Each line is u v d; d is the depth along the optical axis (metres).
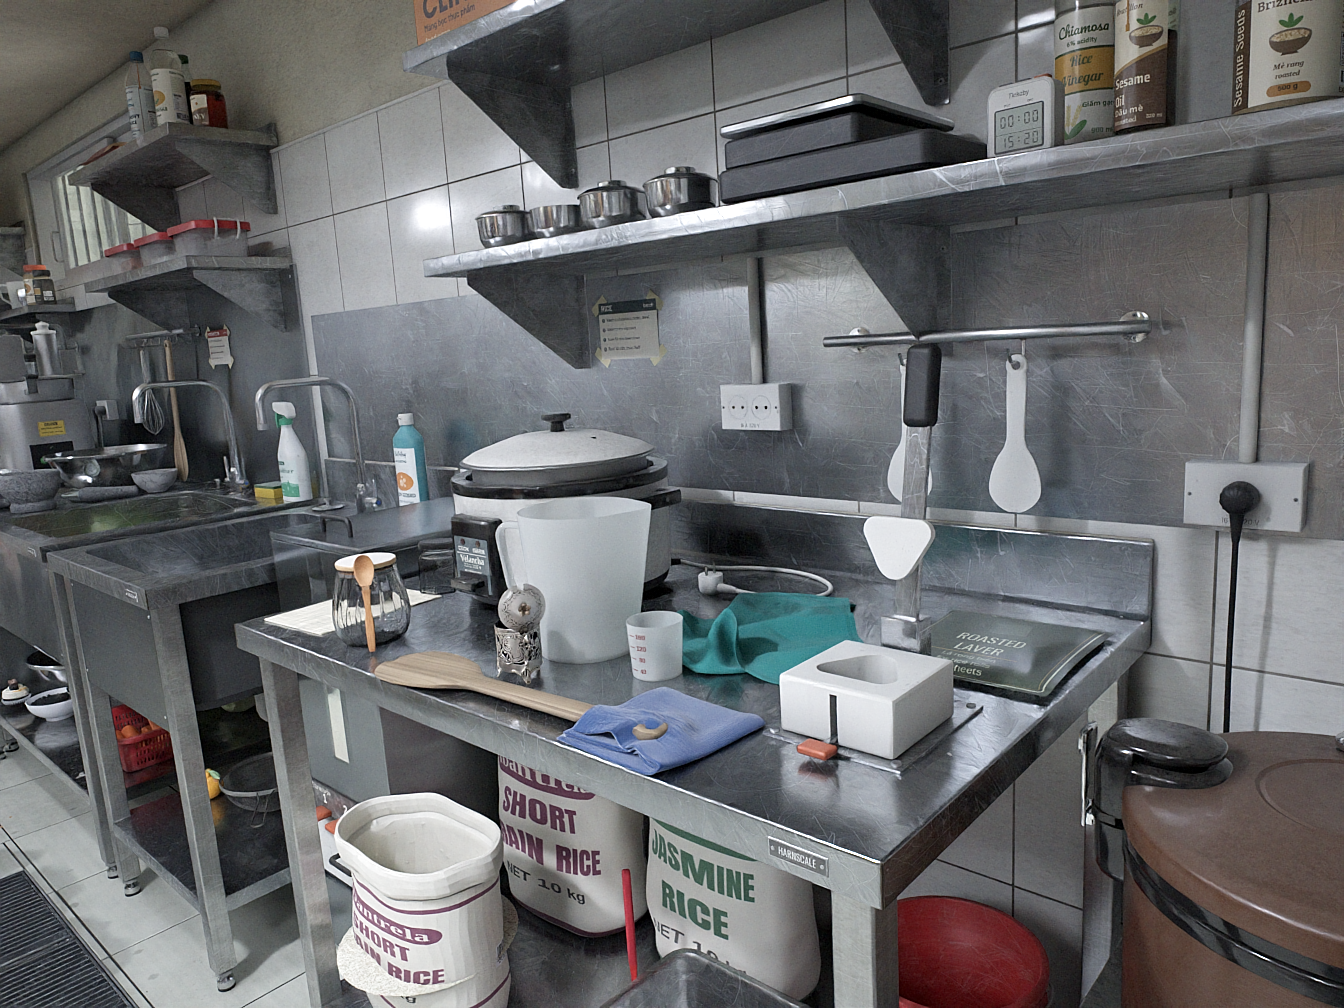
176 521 2.328
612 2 1.295
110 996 1.865
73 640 2.176
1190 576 1.148
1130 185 0.974
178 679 1.731
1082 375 1.193
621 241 1.285
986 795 0.814
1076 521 1.230
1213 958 0.748
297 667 1.282
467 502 1.371
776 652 1.095
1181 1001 0.786
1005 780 0.845
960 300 1.284
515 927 1.481
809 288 1.443
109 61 3.003
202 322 2.936
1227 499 1.048
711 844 1.398
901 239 1.219
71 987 1.885
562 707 0.958
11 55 2.883
